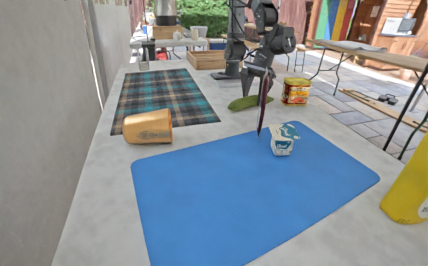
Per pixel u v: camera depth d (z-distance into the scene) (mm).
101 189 368
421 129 2219
